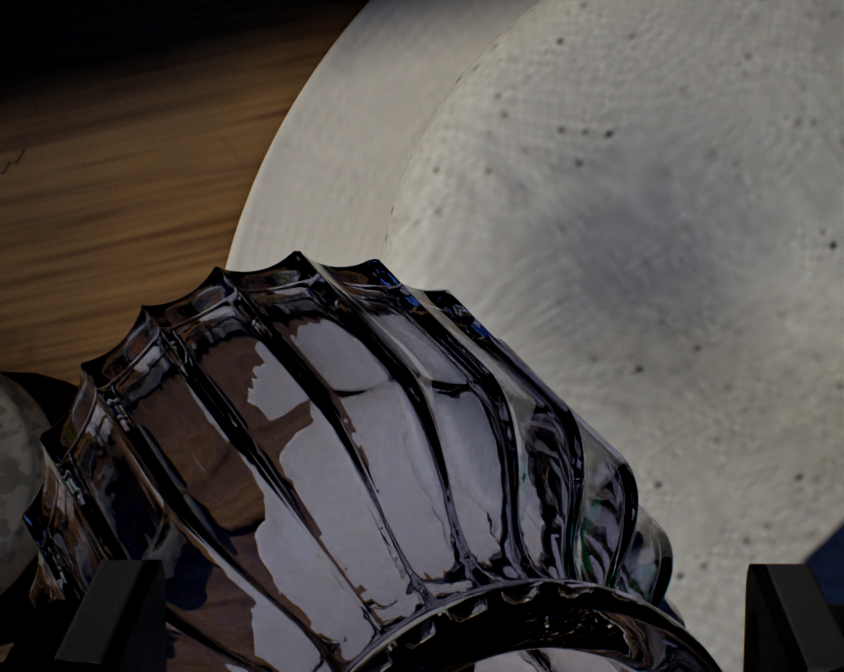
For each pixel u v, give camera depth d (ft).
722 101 1.413
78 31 1.983
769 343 1.441
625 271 1.432
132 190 1.944
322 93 1.905
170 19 1.962
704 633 1.353
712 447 1.383
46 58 1.986
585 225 1.426
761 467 1.373
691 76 1.414
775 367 1.428
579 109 1.423
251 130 1.925
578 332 1.414
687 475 1.376
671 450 1.384
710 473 1.375
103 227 1.945
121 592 0.848
